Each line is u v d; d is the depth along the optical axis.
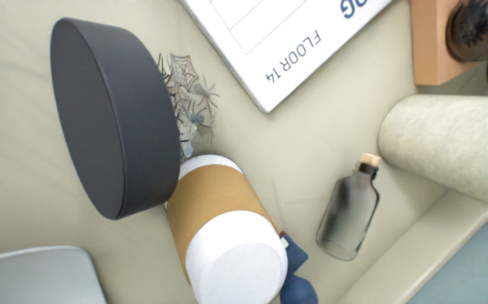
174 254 0.215
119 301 0.211
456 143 0.184
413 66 0.237
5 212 0.165
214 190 0.132
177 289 0.227
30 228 0.173
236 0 0.159
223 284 0.104
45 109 0.156
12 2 0.137
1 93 0.147
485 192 0.175
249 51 0.171
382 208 0.283
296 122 0.215
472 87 0.270
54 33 0.119
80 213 0.180
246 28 0.166
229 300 0.107
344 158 0.244
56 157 0.165
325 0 0.177
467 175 0.180
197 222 0.115
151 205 0.115
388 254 0.303
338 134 0.233
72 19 0.102
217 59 0.179
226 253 0.101
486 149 0.167
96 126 0.103
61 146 0.164
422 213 0.308
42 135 0.159
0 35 0.140
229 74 0.185
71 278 0.186
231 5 0.159
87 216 0.183
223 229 0.105
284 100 0.205
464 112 0.187
